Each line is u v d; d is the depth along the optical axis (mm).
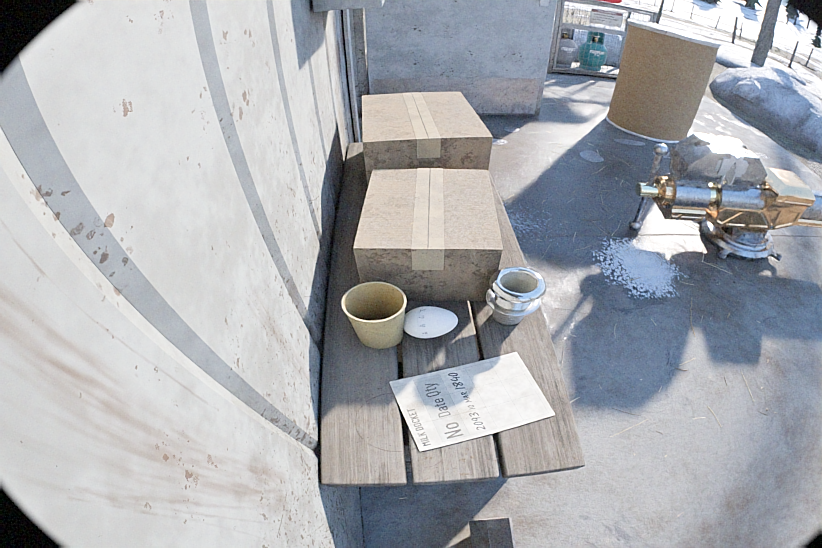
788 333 1232
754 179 1232
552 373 685
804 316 1289
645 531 783
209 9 243
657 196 1437
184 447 228
